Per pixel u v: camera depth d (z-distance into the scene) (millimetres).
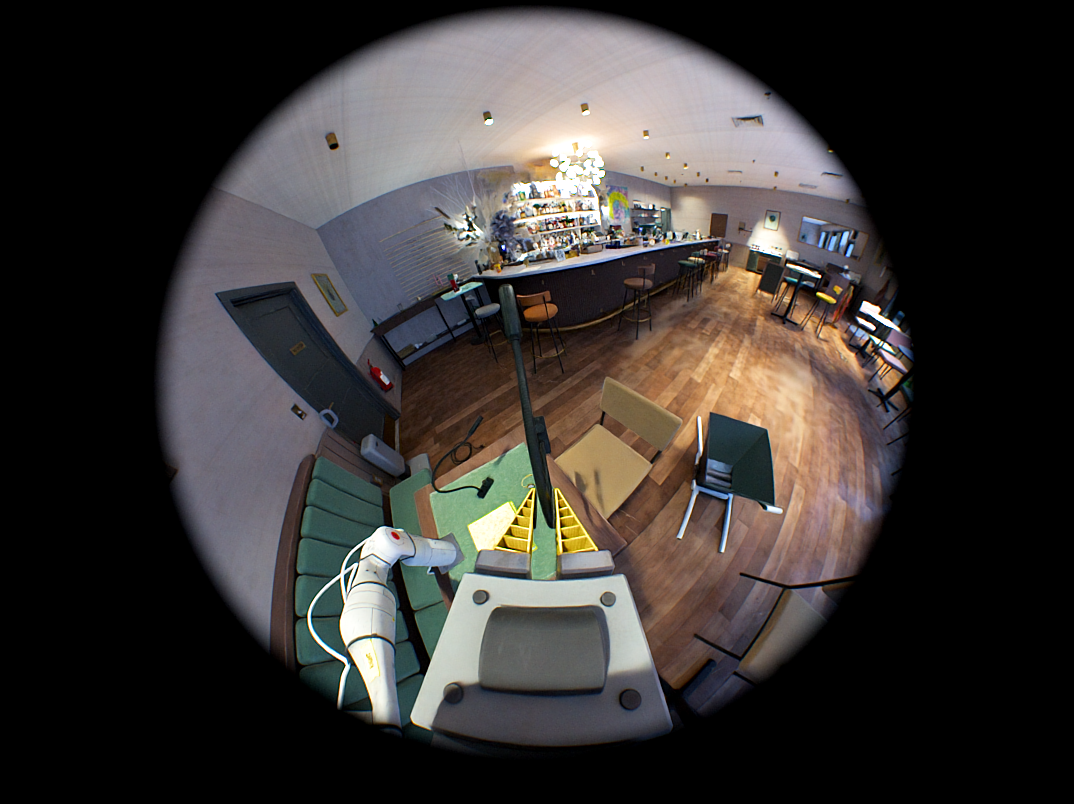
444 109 664
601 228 3959
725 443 929
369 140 635
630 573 749
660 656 320
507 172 2265
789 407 992
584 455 980
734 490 779
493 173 2118
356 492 766
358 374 1745
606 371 2051
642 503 1043
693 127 869
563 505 123
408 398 2606
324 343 1350
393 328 2851
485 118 909
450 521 598
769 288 2245
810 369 1086
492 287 3359
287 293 883
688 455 1161
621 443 972
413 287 2880
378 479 1185
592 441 1029
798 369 1176
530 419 144
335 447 952
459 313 3665
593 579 55
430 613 472
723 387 1456
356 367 1745
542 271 2020
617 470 870
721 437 944
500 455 785
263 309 605
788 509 538
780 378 1229
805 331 1487
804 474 597
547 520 130
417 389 2722
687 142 1289
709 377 1596
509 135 1396
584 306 2544
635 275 2739
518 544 87
